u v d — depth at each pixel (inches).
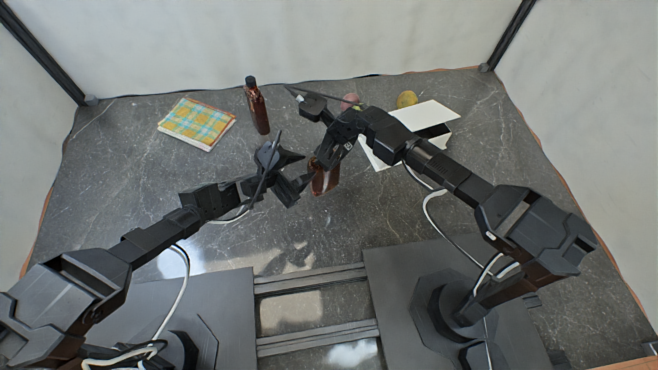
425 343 28.05
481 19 43.44
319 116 23.48
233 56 42.39
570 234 15.34
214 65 42.57
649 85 29.44
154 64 41.29
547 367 27.77
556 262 14.57
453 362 27.39
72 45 37.26
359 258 33.99
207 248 33.89
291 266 33.26
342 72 47.14
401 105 43.59
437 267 31.98
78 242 33.68
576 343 30.52
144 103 44.17
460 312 24.64
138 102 44.22
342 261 33.75
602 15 33.05
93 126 41.74
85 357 15.09
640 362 57.44
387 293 30.47
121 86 43.61
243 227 35.29
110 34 36.82
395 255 32.45
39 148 35.67
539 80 42.03
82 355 14.86
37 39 36.06
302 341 28.51
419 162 18.84
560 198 38.87
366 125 21.02
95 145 40.19
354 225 35.94
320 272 31.48
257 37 40.27
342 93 46.71
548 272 14.57
